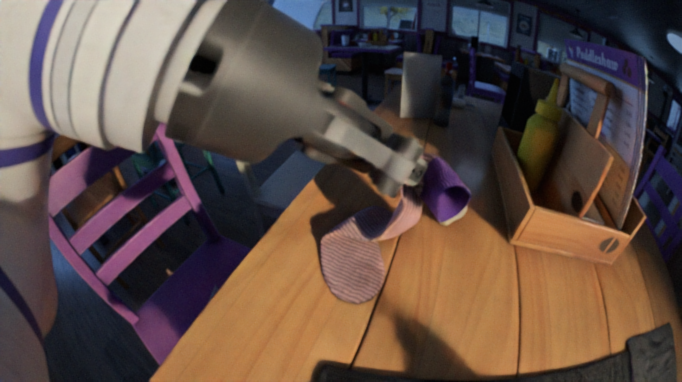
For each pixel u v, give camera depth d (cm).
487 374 14.1
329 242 26.9
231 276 23.6
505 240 26.0
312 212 31.6
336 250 26.1
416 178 17.7
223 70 6.7
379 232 25.6
